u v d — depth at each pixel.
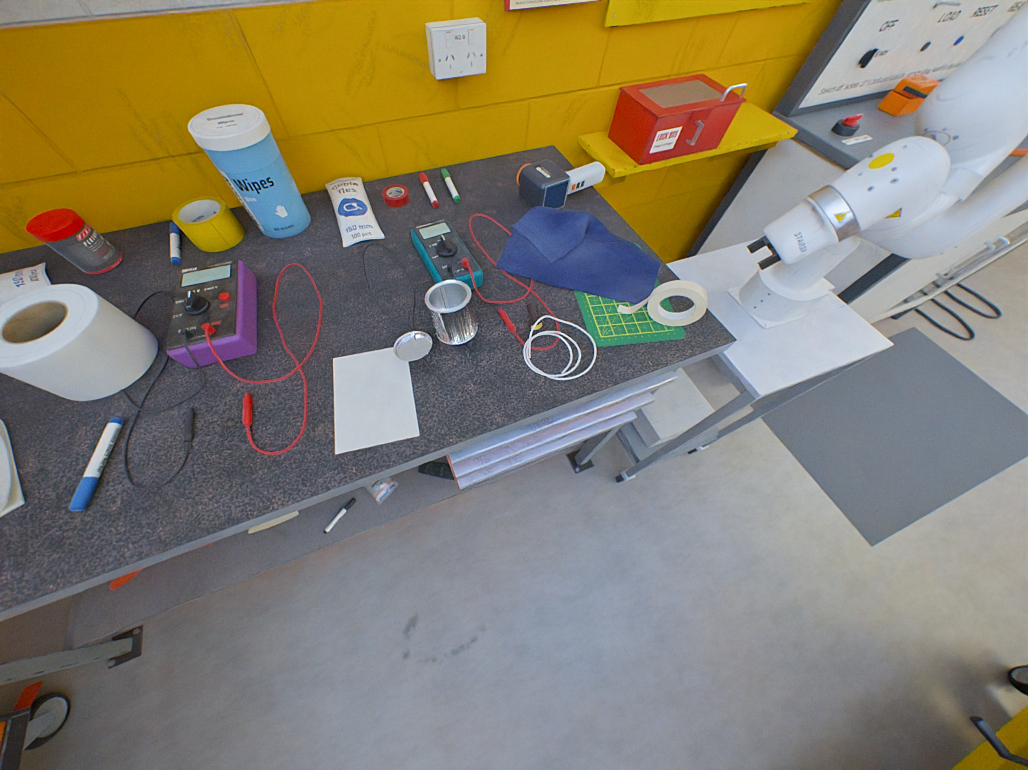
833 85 1.047
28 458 0.485
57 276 0.663
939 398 1.587
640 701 1.040
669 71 0.930
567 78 0.850
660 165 0.932
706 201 1.447
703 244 1.537
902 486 1.378
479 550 1.240
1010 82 0.341
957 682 1.075
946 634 1.137
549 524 1.288
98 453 0.474
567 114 0.923
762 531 1.288
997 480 1.401
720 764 0.975
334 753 0.973
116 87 0.593
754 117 1.056
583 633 1.122
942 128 0.379
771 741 1.000
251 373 0.561
